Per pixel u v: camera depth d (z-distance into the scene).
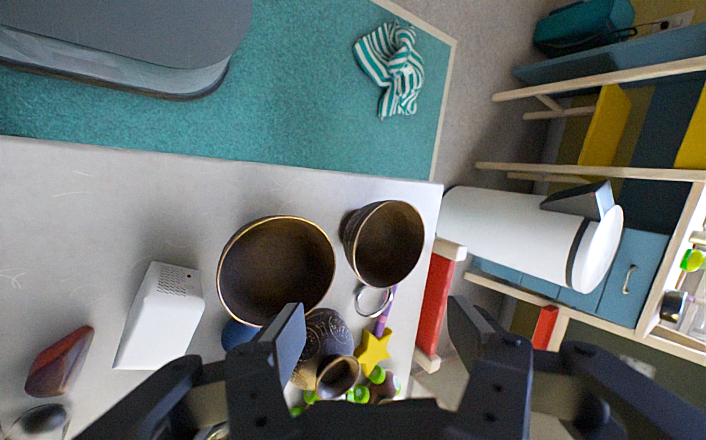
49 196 0.221
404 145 1.048
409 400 0.065
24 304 0.229
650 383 0.063
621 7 1.115
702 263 0.960
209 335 0.323
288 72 0.751
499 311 1.923
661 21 1.213
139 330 0.203
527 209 0.946
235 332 0.299
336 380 0.368
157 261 0.274
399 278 0.368
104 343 0.267
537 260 0.905
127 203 0.249
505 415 0.051
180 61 0.395
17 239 0.217
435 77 1.046
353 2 0.801
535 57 1.383
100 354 0.268
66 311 0.245
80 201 0.232
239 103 0.705
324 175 0.352
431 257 0.557
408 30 0.831
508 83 1.315
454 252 0.503
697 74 1.104
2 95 0.494
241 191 0.301
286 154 0.806
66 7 0.325
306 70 0.776
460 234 1.146
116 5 0.347
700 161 0.762
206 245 0.296
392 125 0.992
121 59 0.386
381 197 0.415
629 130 1.358
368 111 0.922
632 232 0.974
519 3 1.212
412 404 0.064
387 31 0.878
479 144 1.311
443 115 1.126
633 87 1.299
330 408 0.065
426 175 1.157
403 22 0.909
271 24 0.700
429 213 0.486
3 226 0.211
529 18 1.277
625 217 1.339
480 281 1.469
